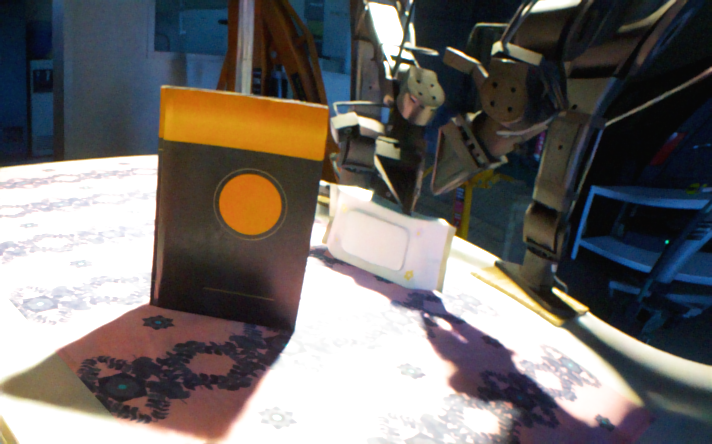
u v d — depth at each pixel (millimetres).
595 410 485
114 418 470
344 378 523
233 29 1726
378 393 503
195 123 513
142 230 868
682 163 4239
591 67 546
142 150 2519
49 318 615
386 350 571
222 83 2154
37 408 480
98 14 2068
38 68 4930
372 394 501
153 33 2205
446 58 526
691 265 3430
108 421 466
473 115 560
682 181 4289
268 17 1939
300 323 615
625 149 4907
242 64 1325
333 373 530
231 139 509
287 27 1907
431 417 472
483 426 461
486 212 2744
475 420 468
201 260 590
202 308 619
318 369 535
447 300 697
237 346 569
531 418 471
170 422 464
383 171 690
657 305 3222
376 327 615
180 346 567
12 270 728
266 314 597
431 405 488
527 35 439
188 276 605
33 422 465
